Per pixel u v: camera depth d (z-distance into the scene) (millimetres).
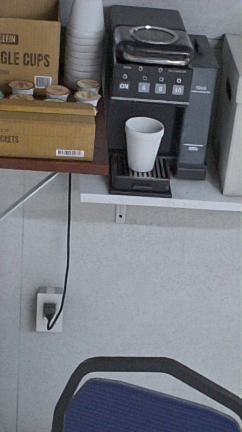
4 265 2134
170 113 1783
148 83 1616
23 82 1642
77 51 1719
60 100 1584
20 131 1434
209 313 2254
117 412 1419
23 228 2087
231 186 1763
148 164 1737
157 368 1385
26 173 2016
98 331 2255
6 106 1463
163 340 2286
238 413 1368
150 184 1726
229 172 1748
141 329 2262
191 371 1383
